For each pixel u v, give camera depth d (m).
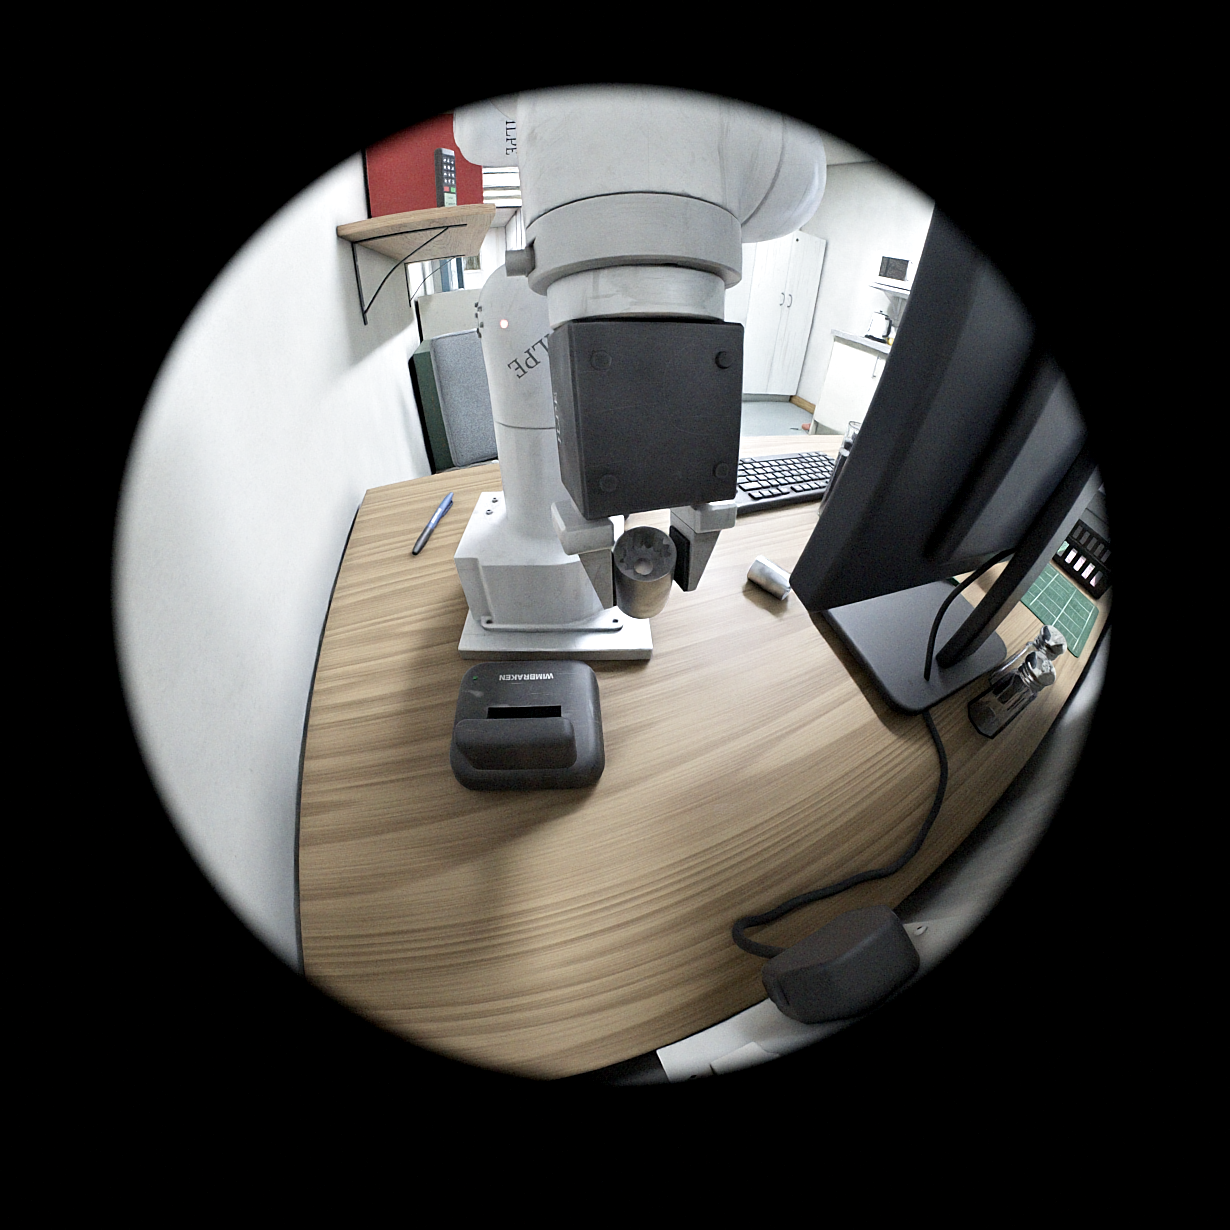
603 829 0.233
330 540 0.438
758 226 0.107
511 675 0.289
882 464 0.153
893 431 0.143
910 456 0.143
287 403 0.334
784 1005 0.076
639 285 0.094
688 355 0.112
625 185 0.073
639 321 0.103
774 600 0.399
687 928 0.184
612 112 0.059
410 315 1.237
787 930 0.178
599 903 0.197
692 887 0.204
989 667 0.309
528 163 0.078
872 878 0.190
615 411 0.116
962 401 0.125
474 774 0.232
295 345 0.344
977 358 0.108
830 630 0.369
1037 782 0.210
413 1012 0.132
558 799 0.248
